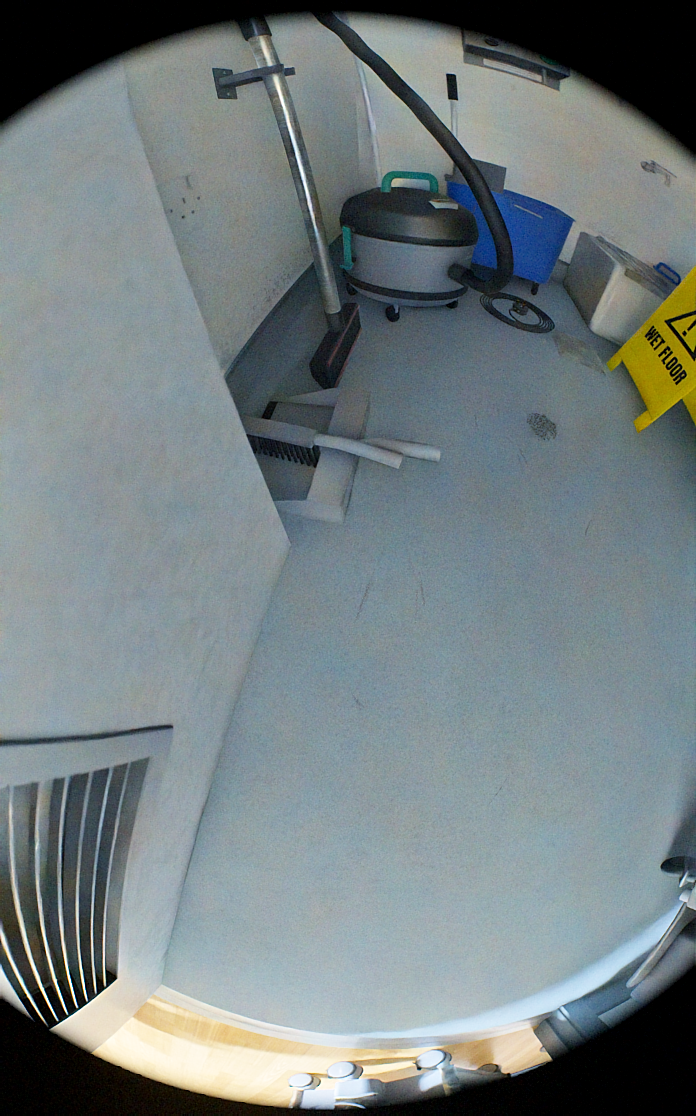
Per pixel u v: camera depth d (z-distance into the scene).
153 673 0.222
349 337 0.631
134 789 0.222
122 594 0.176
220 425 0.233
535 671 0.418
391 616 0.464
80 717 0.148
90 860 0.152
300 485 0.543
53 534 0.118
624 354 0.578
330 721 0.419
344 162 0.557
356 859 0.344
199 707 0.313
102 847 0.181
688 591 0.424
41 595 0.116
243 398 0.594
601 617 0.434
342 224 0.515
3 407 0.074
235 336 0.497
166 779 0.260
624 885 0.232
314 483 0.483
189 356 0.171
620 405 0.599
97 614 0.157
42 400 0.091
